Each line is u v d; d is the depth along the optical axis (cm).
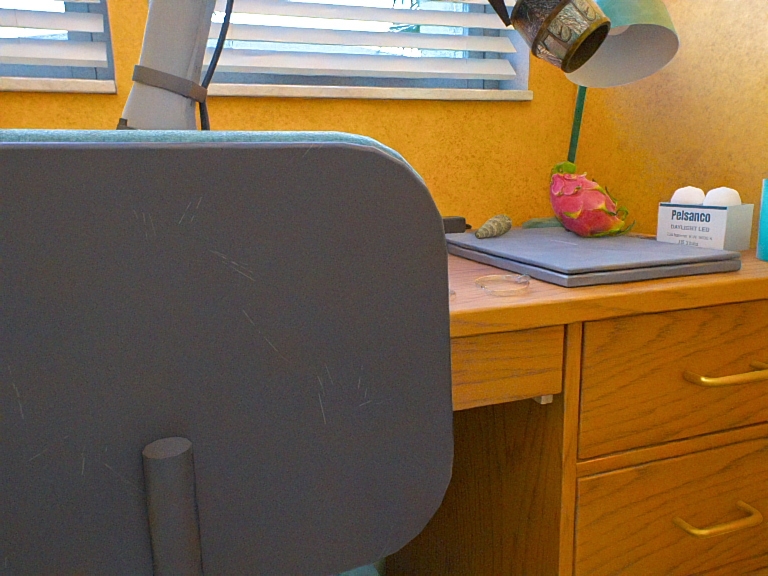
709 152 97.2
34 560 30.4
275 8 108.5
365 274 35.0
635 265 63.9
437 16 119.4
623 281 63.8
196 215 30.6
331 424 35.7
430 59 121.4
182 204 30.3
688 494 69.8
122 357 30.4
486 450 78.5
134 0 97.5
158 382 31.3
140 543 32.4
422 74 118.8
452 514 90.6
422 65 119.6
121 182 29.0
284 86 105.4
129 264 29.8
